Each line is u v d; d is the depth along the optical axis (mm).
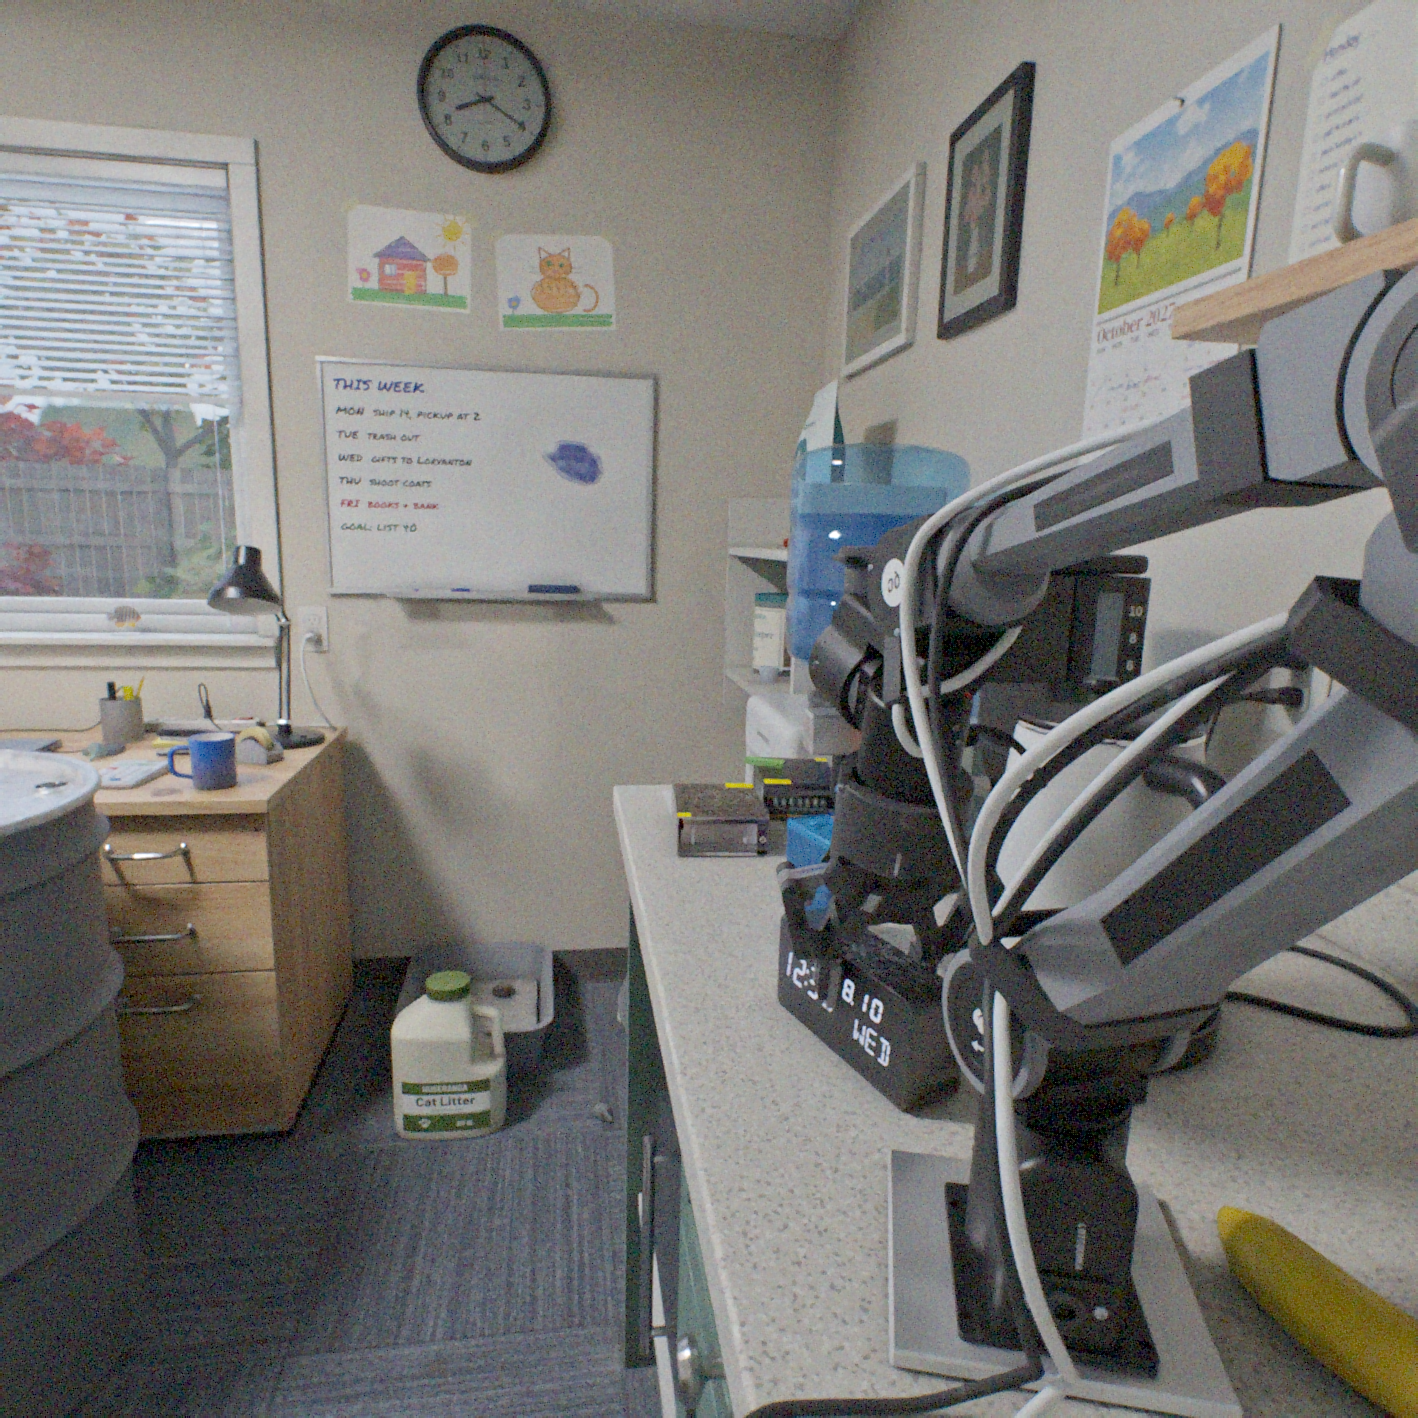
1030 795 315
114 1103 1426
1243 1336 405
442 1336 1478
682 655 2521
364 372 2255
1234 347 953
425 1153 1910
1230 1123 556
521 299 2290
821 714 580
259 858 1762
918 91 1796
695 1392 499
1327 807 266
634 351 2355
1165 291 1061
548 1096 2114
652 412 2372
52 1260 1292
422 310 2261
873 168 2054
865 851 523
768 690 2035
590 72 2220
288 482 2288
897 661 489
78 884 1316
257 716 2381
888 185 1961
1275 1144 537
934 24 1719
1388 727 249
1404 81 765
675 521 2451
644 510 2419
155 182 2129
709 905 862
